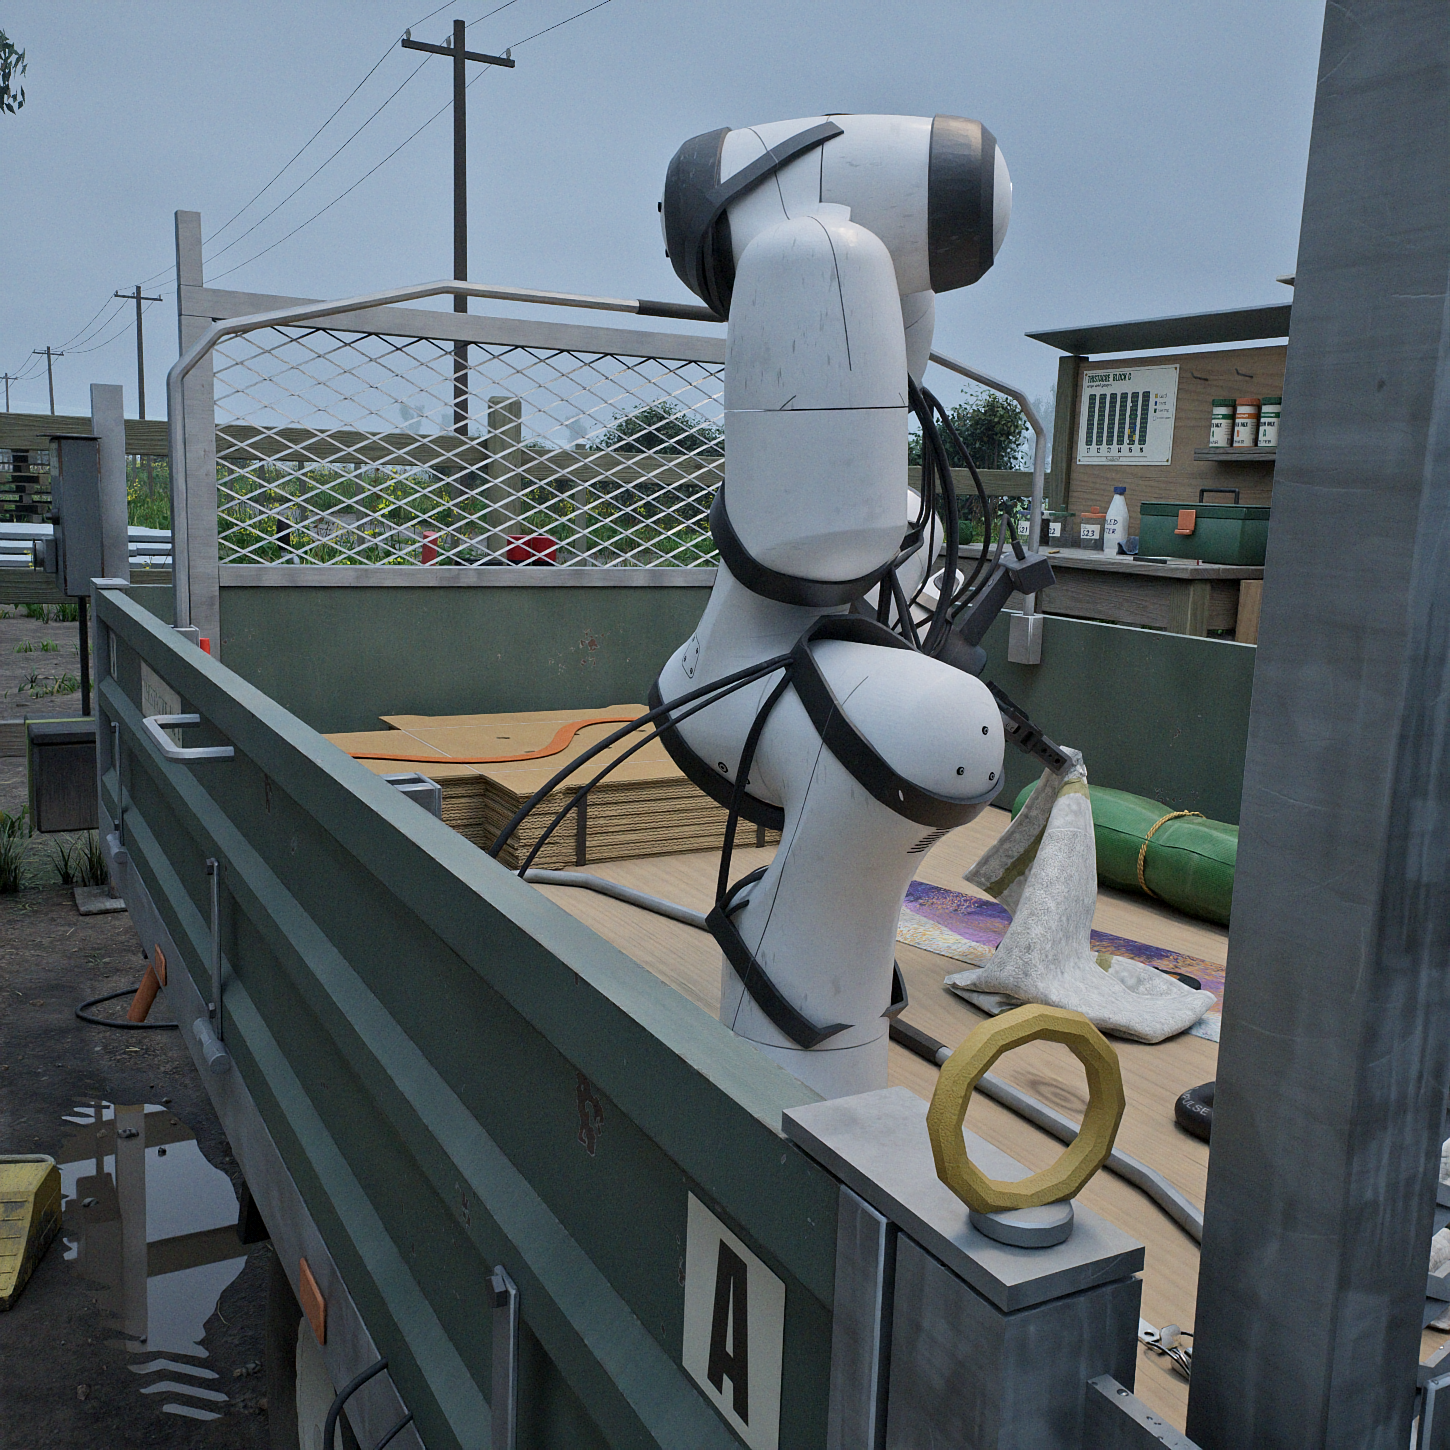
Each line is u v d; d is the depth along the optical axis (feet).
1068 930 4.413
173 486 4.994
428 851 2.220
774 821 3.004
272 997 3.558
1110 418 14.666
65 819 10.466
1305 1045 0.987
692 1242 1.555
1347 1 0.926
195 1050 4.433
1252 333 13.216
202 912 4.479
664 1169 1.613
